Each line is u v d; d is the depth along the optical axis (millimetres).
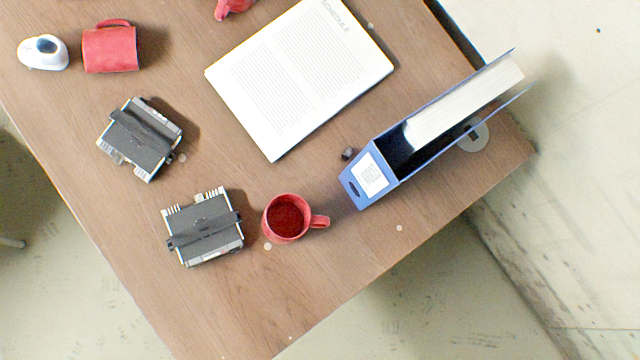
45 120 1393
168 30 1453
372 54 1475
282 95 1437
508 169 1500
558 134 1499
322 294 1410
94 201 1381
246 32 1473
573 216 1650
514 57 1467
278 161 1440
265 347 1380
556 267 1889
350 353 2122
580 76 1313
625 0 1092
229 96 1423
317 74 1453
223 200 1370
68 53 1419
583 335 1997
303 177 1441
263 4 1487
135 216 1387
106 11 1442
